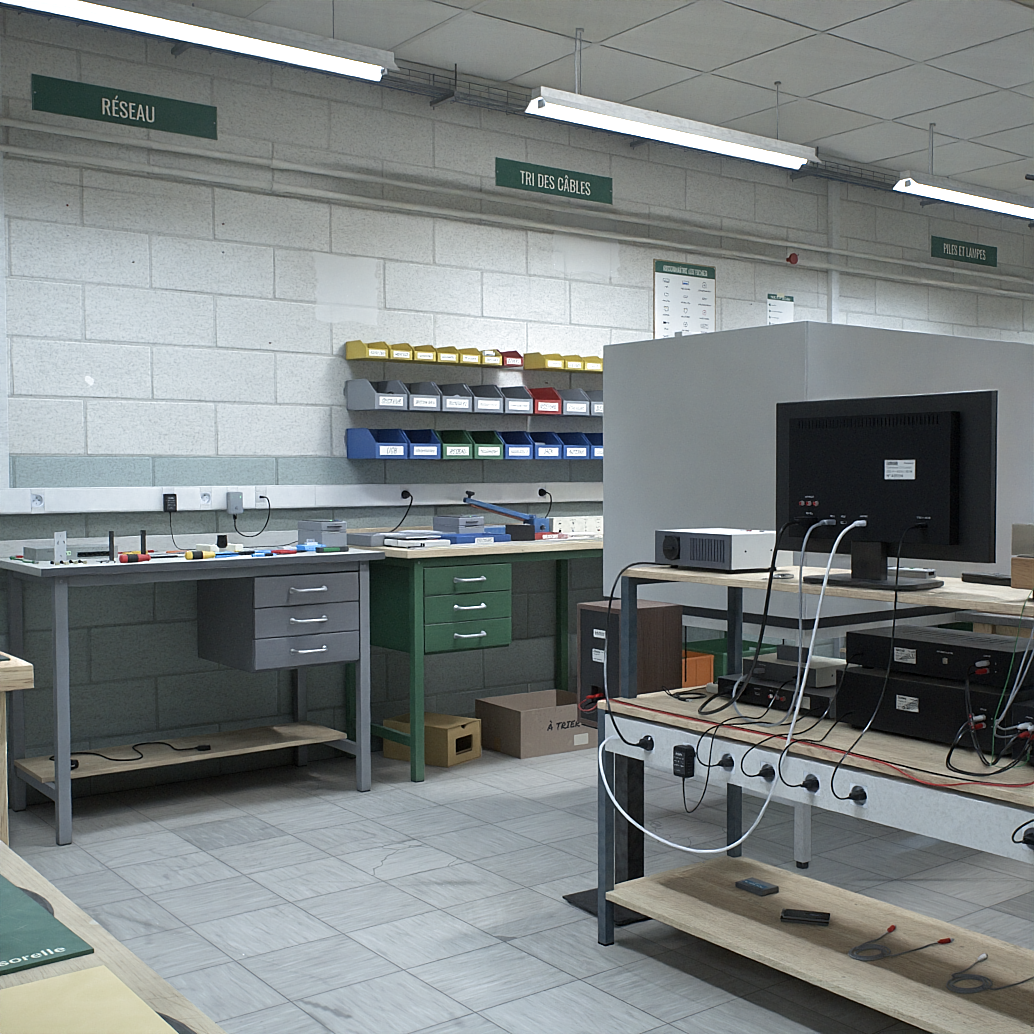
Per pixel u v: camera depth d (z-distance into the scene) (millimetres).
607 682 3387
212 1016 2787
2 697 2001
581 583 6077
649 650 3380
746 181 6683
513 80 5500
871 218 7308
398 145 5397
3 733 2003
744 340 3906
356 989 2929
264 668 4468
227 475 4974
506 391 5701
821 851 3976
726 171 6586
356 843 4079
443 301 5557
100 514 4680
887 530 2669
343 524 4919
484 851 3988
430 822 4320
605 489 4447
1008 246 8145
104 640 4700
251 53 4134
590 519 5890
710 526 4044
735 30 4890
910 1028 2715
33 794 4562
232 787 4808
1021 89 5664
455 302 5595
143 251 4747
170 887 3653
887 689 2741
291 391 5129
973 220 7906
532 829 4231
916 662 2726
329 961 3097
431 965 3070
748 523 3913
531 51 5126
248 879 3723
